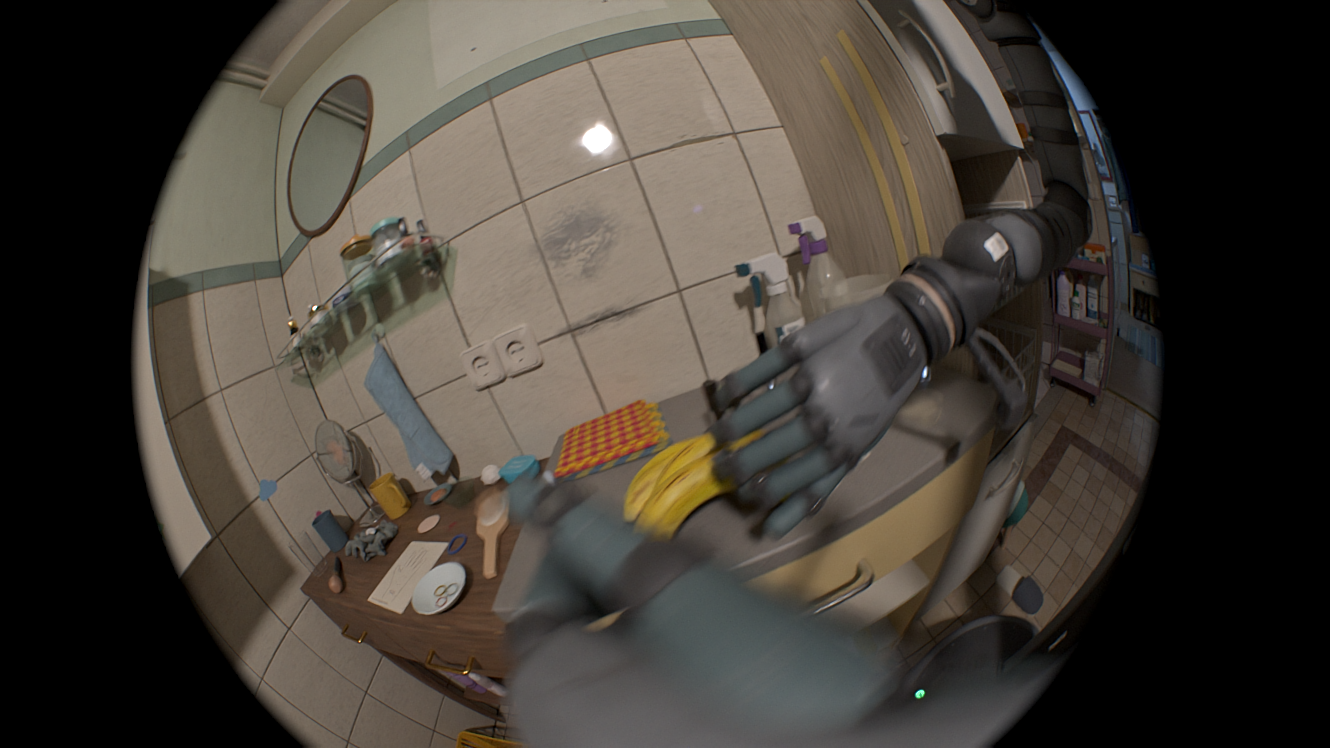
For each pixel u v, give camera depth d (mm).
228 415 238
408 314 532
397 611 253
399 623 246
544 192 496
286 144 344
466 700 457
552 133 466
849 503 222
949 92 158
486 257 518
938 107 168
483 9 346
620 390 594
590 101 452
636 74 440
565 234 518
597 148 480
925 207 266
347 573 335
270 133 273
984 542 386
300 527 360
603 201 506
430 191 473
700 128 477
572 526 66
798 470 151
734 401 182
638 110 463
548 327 557
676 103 461
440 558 369
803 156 468
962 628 271
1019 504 407
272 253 417
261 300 384
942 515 249
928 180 239
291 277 471
